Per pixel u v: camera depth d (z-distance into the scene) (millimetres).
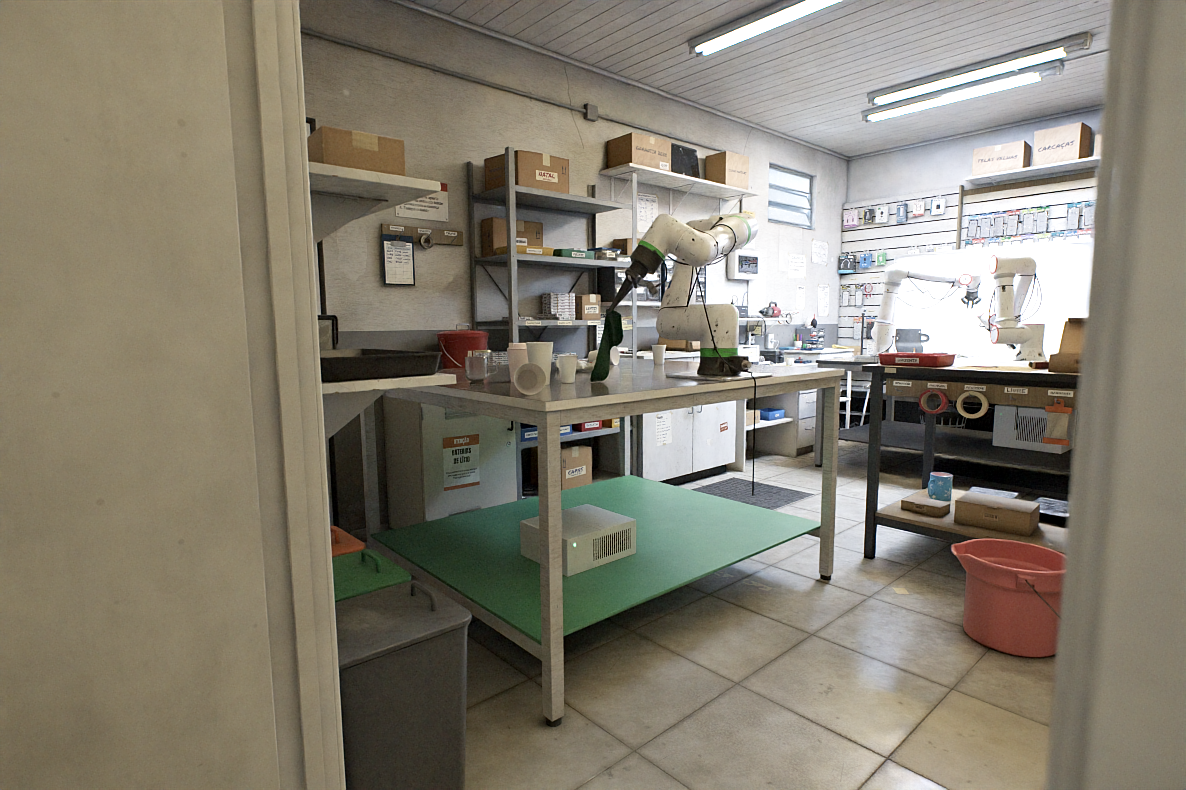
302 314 965
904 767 1553
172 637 844
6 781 740
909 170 5798
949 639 2172
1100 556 187
